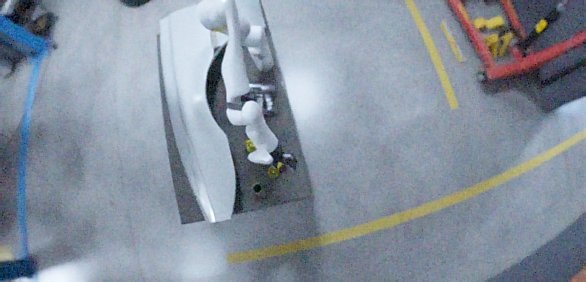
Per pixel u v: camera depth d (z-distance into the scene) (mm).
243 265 2013
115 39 2558
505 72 1694
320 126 2137
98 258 2151
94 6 2722
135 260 2110
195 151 1225
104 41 2574
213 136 1223
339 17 2286
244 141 1357
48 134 2475
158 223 2146
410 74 2127
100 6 2701
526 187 1822
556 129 1852
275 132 1347
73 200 2287
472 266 1783
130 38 2523
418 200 1949
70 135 2421
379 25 2233
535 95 1943
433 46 2145
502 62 2042
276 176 1310
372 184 2015
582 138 1773
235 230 2069
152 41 2473
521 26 1872
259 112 812
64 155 2391
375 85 2144
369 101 2128
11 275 1850
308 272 1951
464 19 1960
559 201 1728
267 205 1290
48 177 2379
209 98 1419
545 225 1719
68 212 2273
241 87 776
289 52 2276
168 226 2132
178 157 1383
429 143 2014
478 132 1973
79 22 2713
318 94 2184
